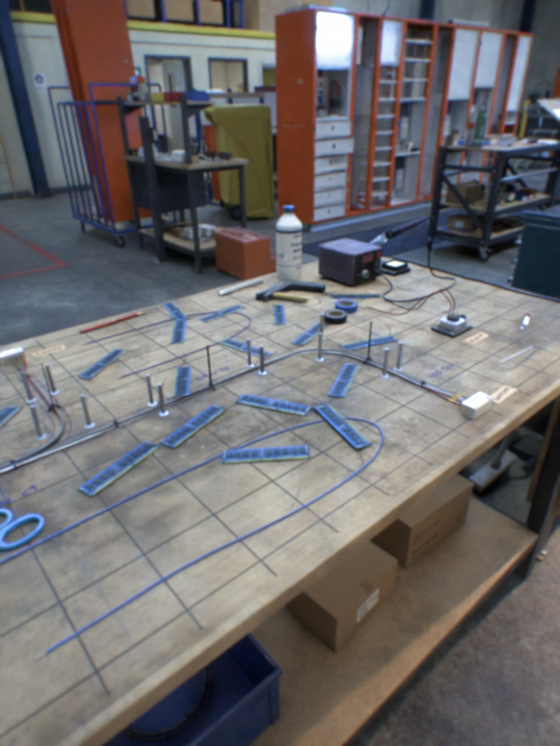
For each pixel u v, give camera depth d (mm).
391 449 775
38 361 1057
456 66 6474
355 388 939
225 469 739
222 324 1217
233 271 4300
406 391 927
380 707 1102
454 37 6236
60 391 946
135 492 699
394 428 824
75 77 4932
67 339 1153
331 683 1133
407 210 6832
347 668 1162
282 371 1002
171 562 592
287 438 804
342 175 5840
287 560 592
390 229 1521
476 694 1296
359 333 1158
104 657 492
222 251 4364
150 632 514
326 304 1324
